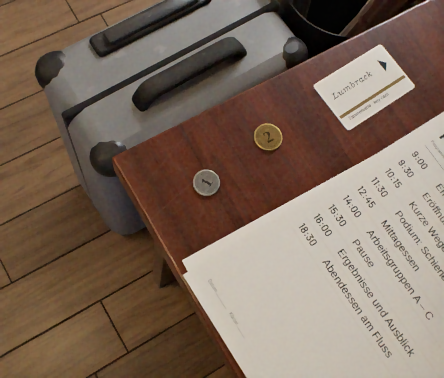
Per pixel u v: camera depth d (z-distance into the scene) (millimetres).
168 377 1141
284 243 482
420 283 486
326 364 457
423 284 486
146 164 489
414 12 570
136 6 1382
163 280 1104
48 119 1270
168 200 482
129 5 1381
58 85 773
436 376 465
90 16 1359
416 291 484
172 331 1168
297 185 500
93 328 1151
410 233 499
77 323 1150
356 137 521
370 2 875
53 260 1182
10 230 1188
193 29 820
